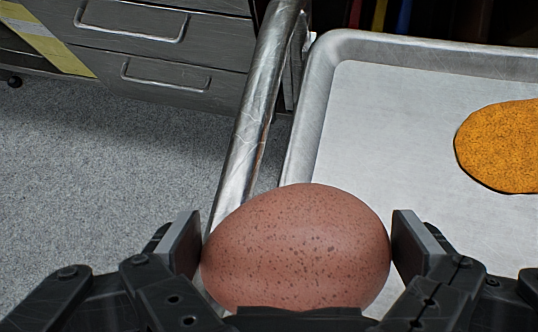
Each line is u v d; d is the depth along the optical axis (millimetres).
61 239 1243
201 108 1142
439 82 370
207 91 1019
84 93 1393
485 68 365
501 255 322
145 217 1239
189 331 80
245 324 91
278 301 135
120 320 114
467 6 841
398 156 353
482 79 367
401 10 760
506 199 334
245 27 716
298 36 408
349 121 367
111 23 812
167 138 1312
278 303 136
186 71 938
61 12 820
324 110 372
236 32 738
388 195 344
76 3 775
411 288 93
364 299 140
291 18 291
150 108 1352
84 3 768
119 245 1220
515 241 324
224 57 835
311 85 369
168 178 1270
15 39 1234
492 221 330
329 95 377
